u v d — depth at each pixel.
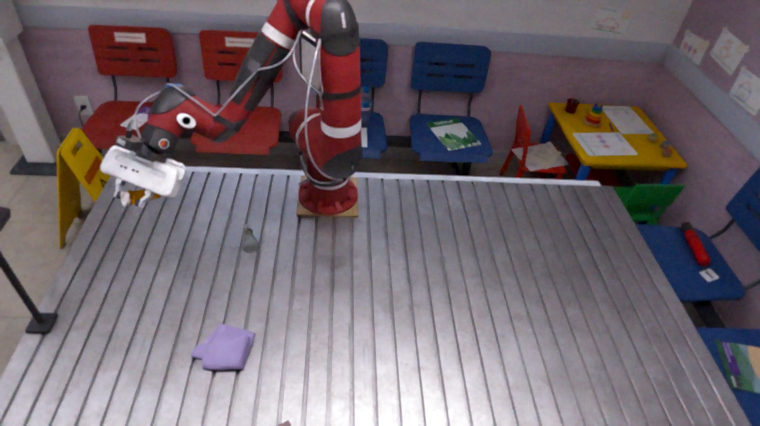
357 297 1.443
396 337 1.354
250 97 1.251
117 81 2.811
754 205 2.107
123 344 1.266
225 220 1.628
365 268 1.527
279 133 2.728
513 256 1.617
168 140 1.185
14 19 2.430
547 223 1.753
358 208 1.725
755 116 2.216
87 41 2.642
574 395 1.276
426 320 1.404
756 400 1.679
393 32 2.687
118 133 2.507
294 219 1.659
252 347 1.294
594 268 1.607
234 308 1.378
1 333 2.091
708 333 1.880
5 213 1.107
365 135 2.674
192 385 1.202
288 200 1.725
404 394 1.233
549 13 2.664
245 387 1.211
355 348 1.318
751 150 2.221
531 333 1.400
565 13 2.667
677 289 2.037
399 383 1.254
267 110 2.777
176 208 1.650
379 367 1.283
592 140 2.705
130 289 1.408
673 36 2.780
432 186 1.849
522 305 1.471
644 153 2.656
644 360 1.362
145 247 1.518
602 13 2.673
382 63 2.729
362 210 1.720
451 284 1.509
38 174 2.845
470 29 2.696
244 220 1.635
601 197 1.886
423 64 2.746
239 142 2.534
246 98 1.252
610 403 1.258
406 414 1.195
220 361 1.232
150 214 1.619
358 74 1.194
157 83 2.833
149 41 2.583
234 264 1.495
